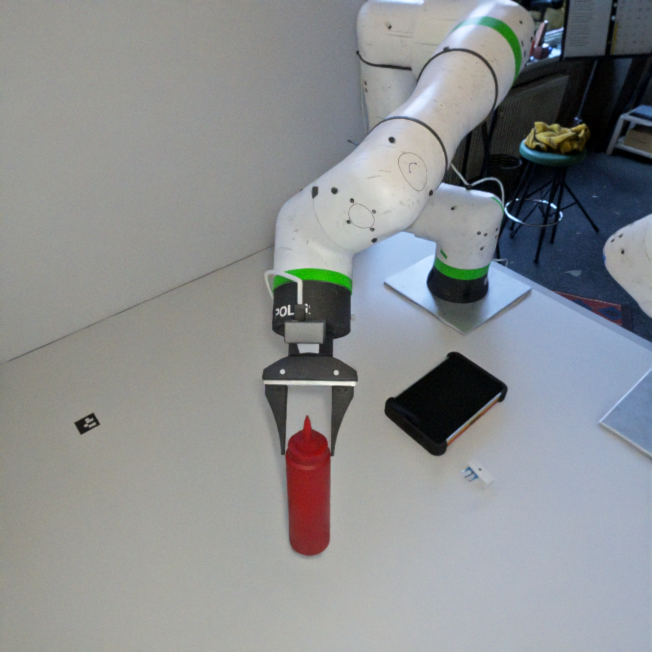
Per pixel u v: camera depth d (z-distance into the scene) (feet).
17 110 2.830
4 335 3.464
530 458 2.906
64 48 2.820
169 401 3.276
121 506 2.727
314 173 4.530
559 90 11.750
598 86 13.093
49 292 3.510
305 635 2.245
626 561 2.463
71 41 2.824
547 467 2.860
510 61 2.227
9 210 3.072
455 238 3.608
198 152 3.682
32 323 3.549
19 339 3.550
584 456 2.910
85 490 2.804
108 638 2.251
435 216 3.599
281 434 1.903
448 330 3.744
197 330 3.794
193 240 4.062
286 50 3.710
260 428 3.100
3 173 2.948
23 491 2.807
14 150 2.923
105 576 2.453
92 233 3.486
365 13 2.670
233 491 2.781
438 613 2.302
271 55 3.653
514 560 2.475
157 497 2.763
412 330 3.751
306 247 1.945
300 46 3.767
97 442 3.044
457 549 2.519
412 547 2.531
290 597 2.364
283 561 2.490
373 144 1.717
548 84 11.273
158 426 3.126
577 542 2.536
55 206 3.233
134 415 3.194
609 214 10.665
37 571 2.477
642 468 2.846
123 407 3.245
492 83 2.135
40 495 2.786
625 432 2.991
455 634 2.237
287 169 4.304
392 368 3.462
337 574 2.439
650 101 13.108
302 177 4.463
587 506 2.680
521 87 11.046
